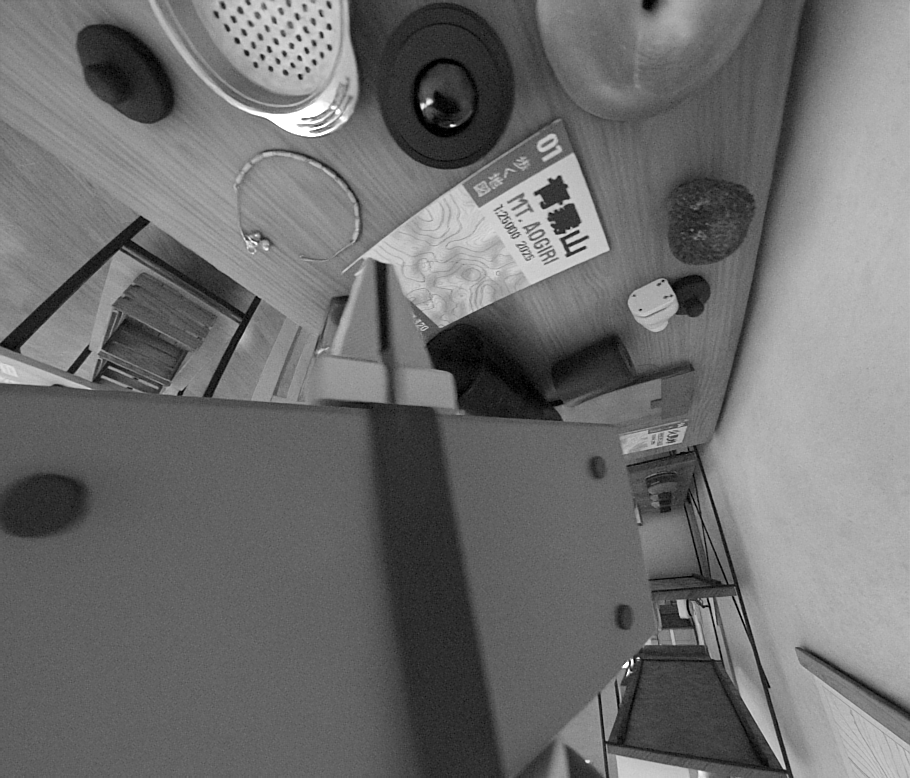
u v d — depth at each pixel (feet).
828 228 0.536
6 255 3.296
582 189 0.646
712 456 2.241
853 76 0.373
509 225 0.738
